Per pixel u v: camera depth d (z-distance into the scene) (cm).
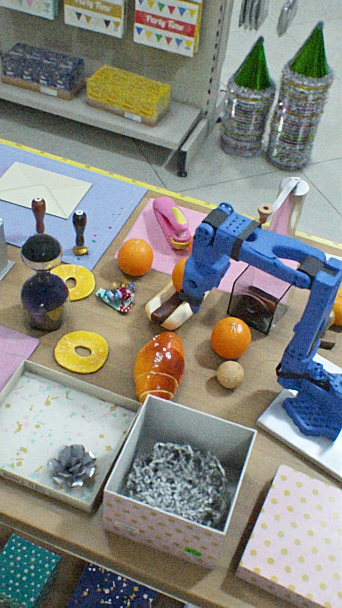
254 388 101.8
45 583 133.7
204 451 91.7
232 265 119.5
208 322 109.9
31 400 96.7
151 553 83.4
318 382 94.1
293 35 381.7
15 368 100.1
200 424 87.6
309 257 84.5
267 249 84.9
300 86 263.9
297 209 117.5
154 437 93.5
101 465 90.7
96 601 130.2
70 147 291.1
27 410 95.5
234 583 81.8
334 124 321.7
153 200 129.9
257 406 99.6
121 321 108.5
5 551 137.1
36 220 115.8
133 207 127.5
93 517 85.9
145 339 106.4
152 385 95.8
